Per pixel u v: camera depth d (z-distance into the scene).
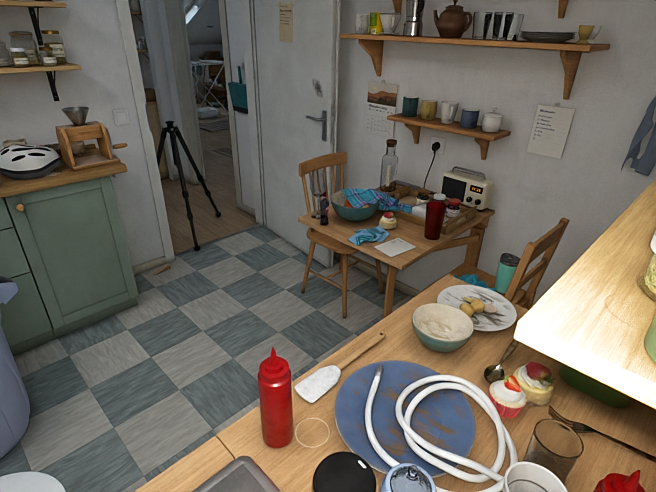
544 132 1.838
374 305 2.630
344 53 2.488
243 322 2.459
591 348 0.319
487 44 1.670
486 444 0.751
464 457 0.697
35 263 2.043
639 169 1.596
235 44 3.199
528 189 1.978
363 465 0.617
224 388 2.017
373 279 2.895
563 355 0.328
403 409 0.801
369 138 2.563
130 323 2.431
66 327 2.324
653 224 0.523
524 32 1.618
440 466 0.671
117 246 2.305
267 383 0.665
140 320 2.457
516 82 1.862
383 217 1.910
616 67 1.593
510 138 1.960
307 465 0.709
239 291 2.738
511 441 0.743
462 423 0.764
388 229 1.903
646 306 0.369
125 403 1.928
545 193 1.928
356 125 2.603
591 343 0.324
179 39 3.830
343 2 2.376
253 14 2.839
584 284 0.398
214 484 0.674
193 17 7.330
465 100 2.055
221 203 4.035
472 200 2.101
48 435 1.773
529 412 0.815
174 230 3.504
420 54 2.145
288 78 2.719
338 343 2.314
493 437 0.764
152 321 2.451
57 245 2.091
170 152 4.440
